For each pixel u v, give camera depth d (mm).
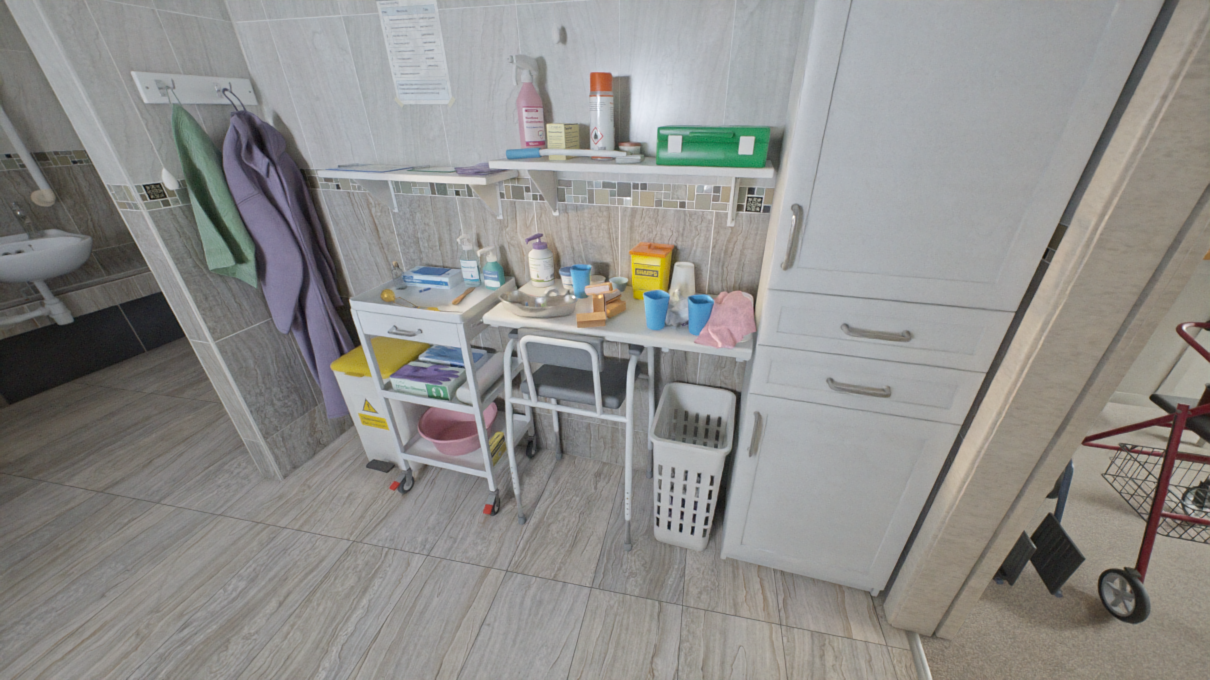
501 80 1309
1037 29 708
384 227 1675
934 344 977
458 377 1578
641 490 1787
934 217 866
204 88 1392
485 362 1749
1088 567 1487
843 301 982
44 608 1365
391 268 1758
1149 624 1323
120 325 2672
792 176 895
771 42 1090
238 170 1435
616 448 1876
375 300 1469
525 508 1705
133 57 1239
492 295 1454
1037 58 723
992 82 752
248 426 1704
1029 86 741
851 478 1201
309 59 1445
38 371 2378
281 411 1789
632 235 1419
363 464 1918
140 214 1313
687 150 1059
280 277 1598
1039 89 740
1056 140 764
